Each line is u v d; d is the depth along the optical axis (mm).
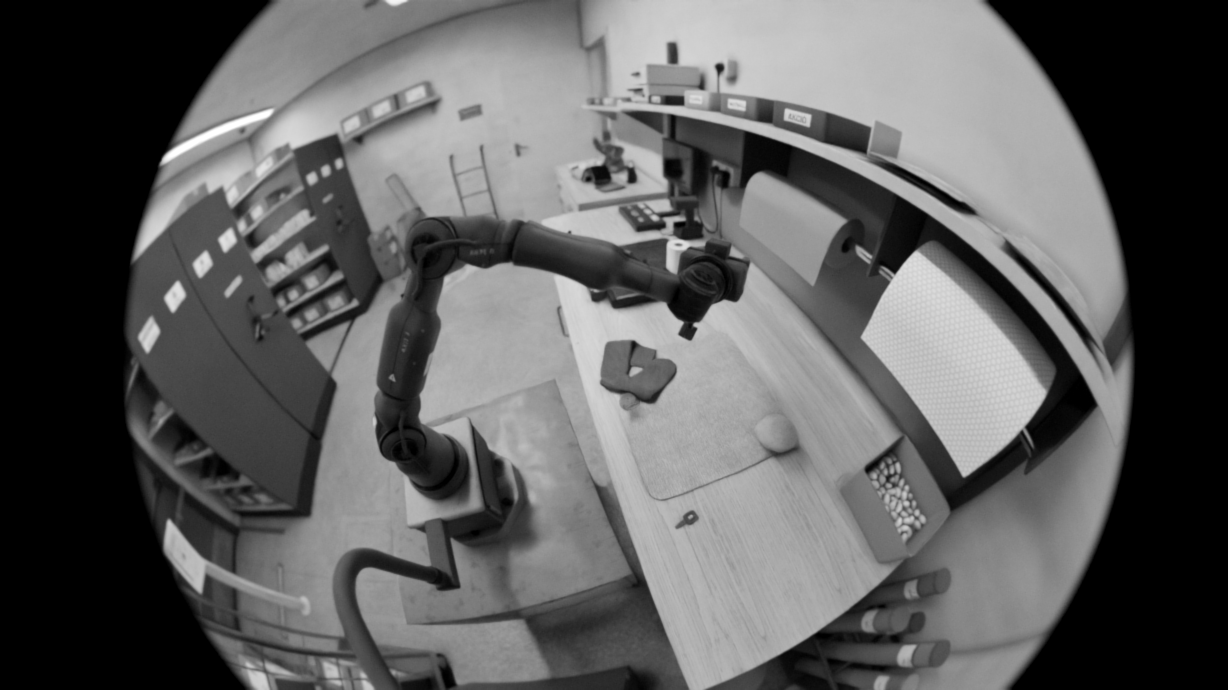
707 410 692
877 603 533
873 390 691
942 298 280
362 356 2177
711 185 1181
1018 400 165
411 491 470
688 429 662
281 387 1232
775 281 1021
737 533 506
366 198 2484
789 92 602
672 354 810
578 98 2507
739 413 681
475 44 1789
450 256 287
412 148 2363
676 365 785
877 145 352
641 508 555
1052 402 164
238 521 868
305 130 1472
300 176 1359
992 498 298
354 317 2604
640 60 1298
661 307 945
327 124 1608
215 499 674
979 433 221
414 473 412
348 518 1228
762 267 1047
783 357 791
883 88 340
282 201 1381
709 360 791
